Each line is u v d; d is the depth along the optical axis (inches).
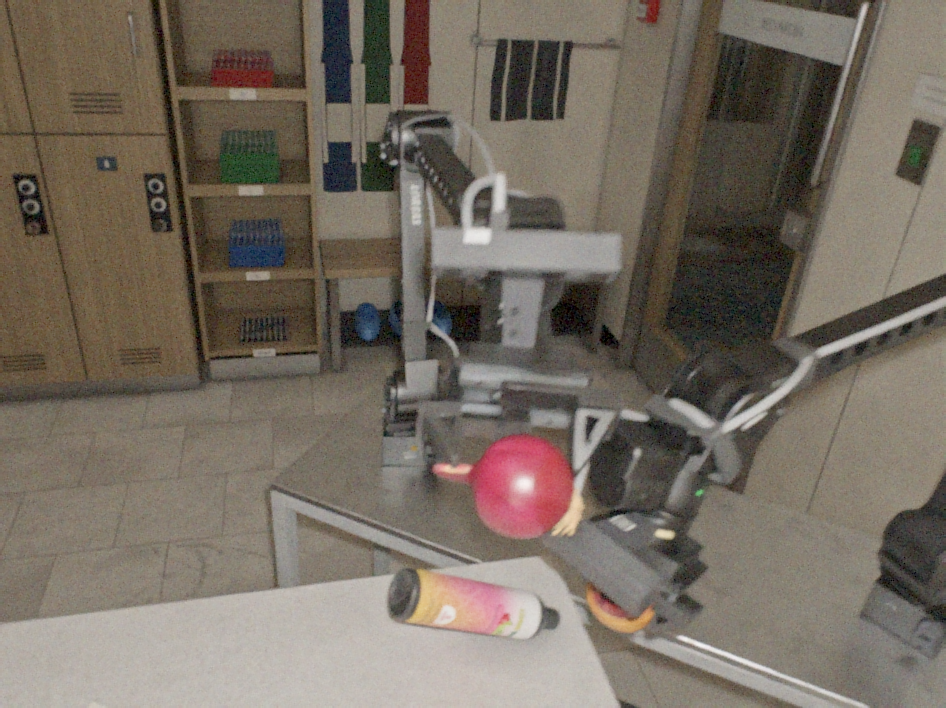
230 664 32.56
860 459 75.58
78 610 79.22
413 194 43.89
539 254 19.81
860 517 76.07
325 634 34.20
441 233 19.94
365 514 46.23
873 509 74.27
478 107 121.41
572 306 139.33
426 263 119.18
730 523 47.50
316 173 120.71
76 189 96.43
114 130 94.10
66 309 103.57
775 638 39.86
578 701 32.01
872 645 39.84
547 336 23.85
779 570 44.20
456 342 134.51
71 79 90.35
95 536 88.53
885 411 71.99
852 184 74.38
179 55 101.16
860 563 45.10
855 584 43.59
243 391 116.86
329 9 107.01
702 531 46.71
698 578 27.92
